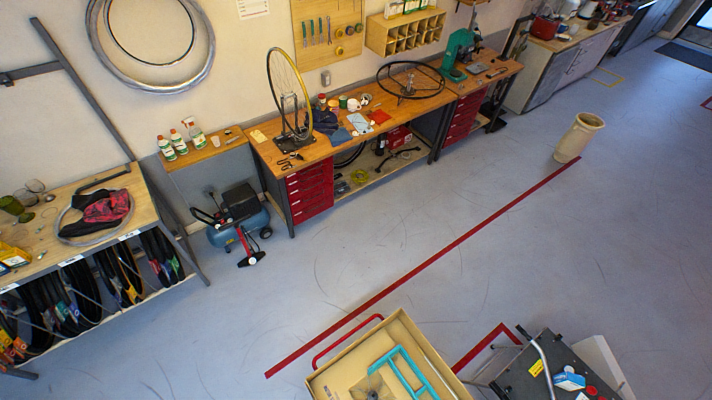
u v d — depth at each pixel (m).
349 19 2.439
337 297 2.612
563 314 2.569
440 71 3.148
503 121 4.144
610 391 1.677
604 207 3.299
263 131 2.533
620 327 2.514
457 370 2.288
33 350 1.906
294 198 2.564
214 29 1.953
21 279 1.639
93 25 1.507
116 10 1.631
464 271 2.791
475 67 3.258
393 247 2.930
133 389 2.165
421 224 3.104
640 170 3.668
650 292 2.710
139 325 2.433
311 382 1.460
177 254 2.623
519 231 3.079
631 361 2.357
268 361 2.295
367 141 3.662
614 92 4.727
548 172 3.610
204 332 2.412
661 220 3.209
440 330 2.464
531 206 3.284
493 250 2.936
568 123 4.211
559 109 4.412
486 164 3.670
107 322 2.442
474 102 3.261
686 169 3.697
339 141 2.458
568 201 3.340
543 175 3.578
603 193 3.425
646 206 3.322
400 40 2.627
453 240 2.995
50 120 1.778
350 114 2.706
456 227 3.091
